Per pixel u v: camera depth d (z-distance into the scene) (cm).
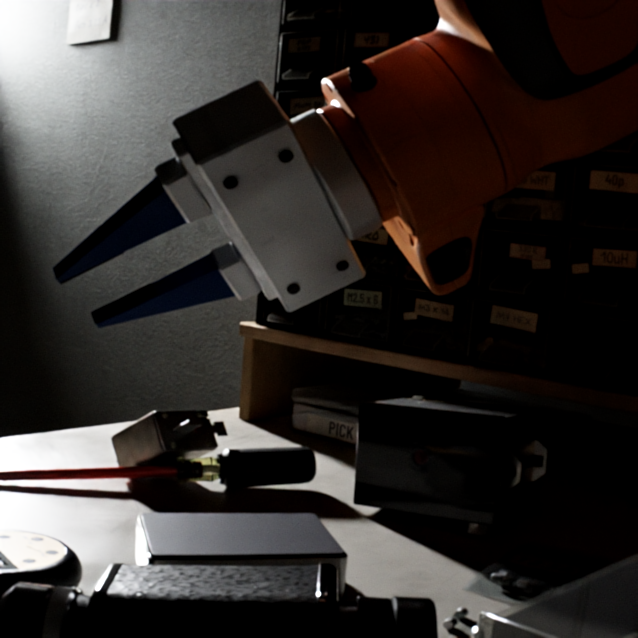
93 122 150.6
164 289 48.5
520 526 62.9
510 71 41.1
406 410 62.3
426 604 36.1
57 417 160.5
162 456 65.5
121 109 146.0
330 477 71.8
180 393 140.1
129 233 44.9
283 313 85.4
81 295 154.3
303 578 36.4
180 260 138.7
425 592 51.1
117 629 33.8
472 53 43.0
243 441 80.5
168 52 138.6
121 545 54.9
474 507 59.8
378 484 63.3
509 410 63.6
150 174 142.1
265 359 87.7
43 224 160.5
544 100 43.3
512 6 37.4
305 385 91.8
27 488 63.6
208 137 42.5
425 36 45.5
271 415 89.3
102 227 45.1
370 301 77.8
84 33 151.1
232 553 47.6
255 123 42.2
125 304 48.4
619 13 38.8
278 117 42.0
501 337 70.6
